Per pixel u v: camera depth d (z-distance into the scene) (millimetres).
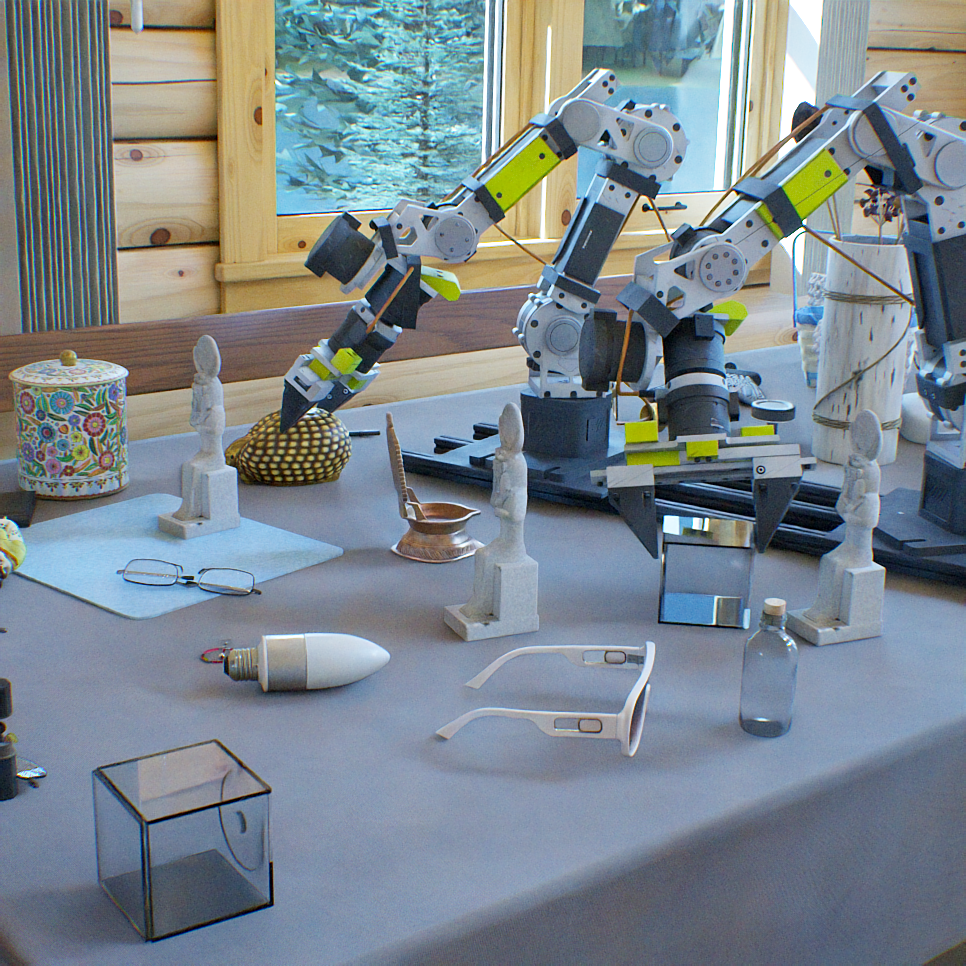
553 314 1710
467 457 1768
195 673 1222
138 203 2545
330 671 1179
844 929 1127
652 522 1385
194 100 2563
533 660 1265
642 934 981
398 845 969
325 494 1710
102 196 2357
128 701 1167
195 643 1282
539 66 3020
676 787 1052
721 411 1401
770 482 1375
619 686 1218
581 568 1490
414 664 1251
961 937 1241
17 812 995
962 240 1415
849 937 1134
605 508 1662
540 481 1680
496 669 1206
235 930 871
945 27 3746
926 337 1504
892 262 1807
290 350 2381
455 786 1048
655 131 1660
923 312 1486
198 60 2553
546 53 2992
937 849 1183
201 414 1541
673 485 1708
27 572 1432
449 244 1660
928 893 1191
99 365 1685
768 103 3474
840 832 1094
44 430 1638
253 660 1176
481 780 1057
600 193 1683
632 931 974
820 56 3284
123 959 837
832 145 1377
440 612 1366
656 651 1290
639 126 1659
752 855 1031
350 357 1661
